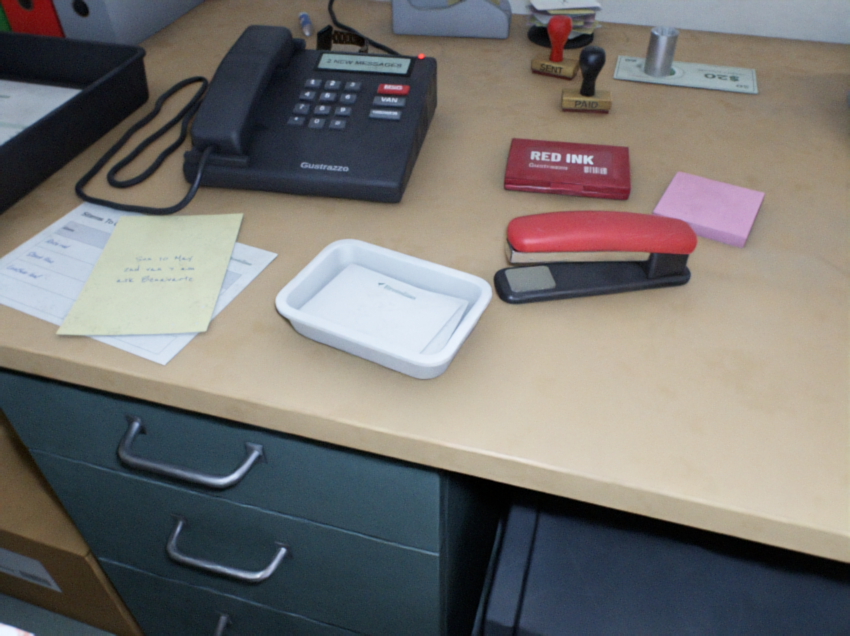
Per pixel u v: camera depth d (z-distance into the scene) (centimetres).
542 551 70.3
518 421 44.1
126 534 75.5
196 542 71.8
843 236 58.3
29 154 62.5
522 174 63.2
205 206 62.3
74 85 79.6
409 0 89.0
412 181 65.1
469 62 84.9
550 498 74.8
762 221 59.9
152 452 62.1
